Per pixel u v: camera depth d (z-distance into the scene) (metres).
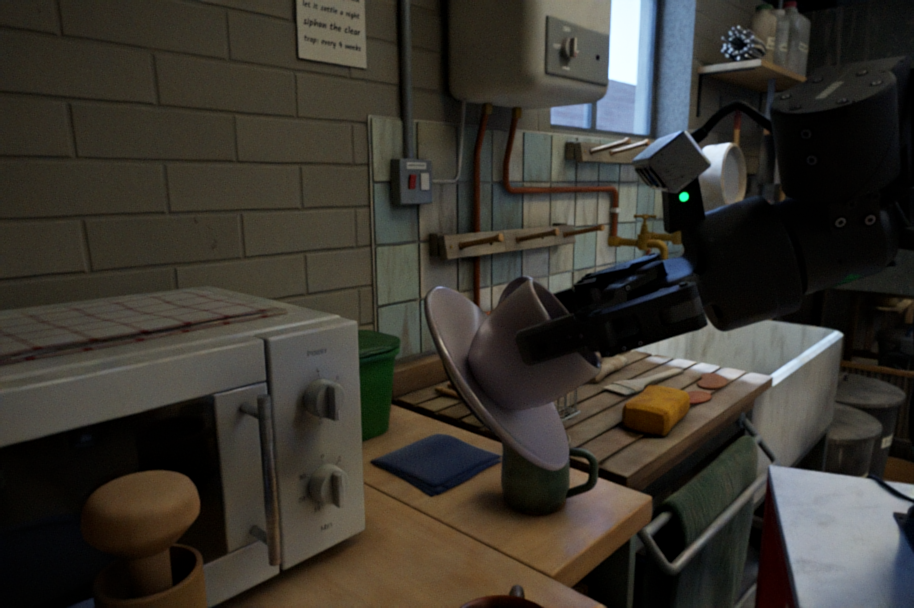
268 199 1.025
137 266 0.890
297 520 0.662
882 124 0.317
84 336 0.576
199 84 0.920
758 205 0.365
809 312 3.595
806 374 1.595
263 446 0.573
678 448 1.015
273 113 1.011
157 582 0.278
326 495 0.658
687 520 0.971
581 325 0.356
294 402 0.640
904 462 2.731
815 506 0.762
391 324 1.246
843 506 0.762
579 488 0.798
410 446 0.986
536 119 1.514
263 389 0.612
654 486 1.024
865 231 0.347
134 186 0.873
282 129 1.027
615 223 1.803
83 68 0.810
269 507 0.585
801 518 0.735
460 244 1.284
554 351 0.365
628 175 1.856
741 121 2.467
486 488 0.867
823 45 2.647
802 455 1.727
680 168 0.340
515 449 0.366
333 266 1.136
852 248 0.350
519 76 1.135
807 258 0.354
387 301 1.230
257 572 0.634
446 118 1.294
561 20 1.139
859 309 4.370
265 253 1.034
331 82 1.083
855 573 0.631
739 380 1.325
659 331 0.336
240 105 0.969
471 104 1.343
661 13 2.126
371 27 1.128
